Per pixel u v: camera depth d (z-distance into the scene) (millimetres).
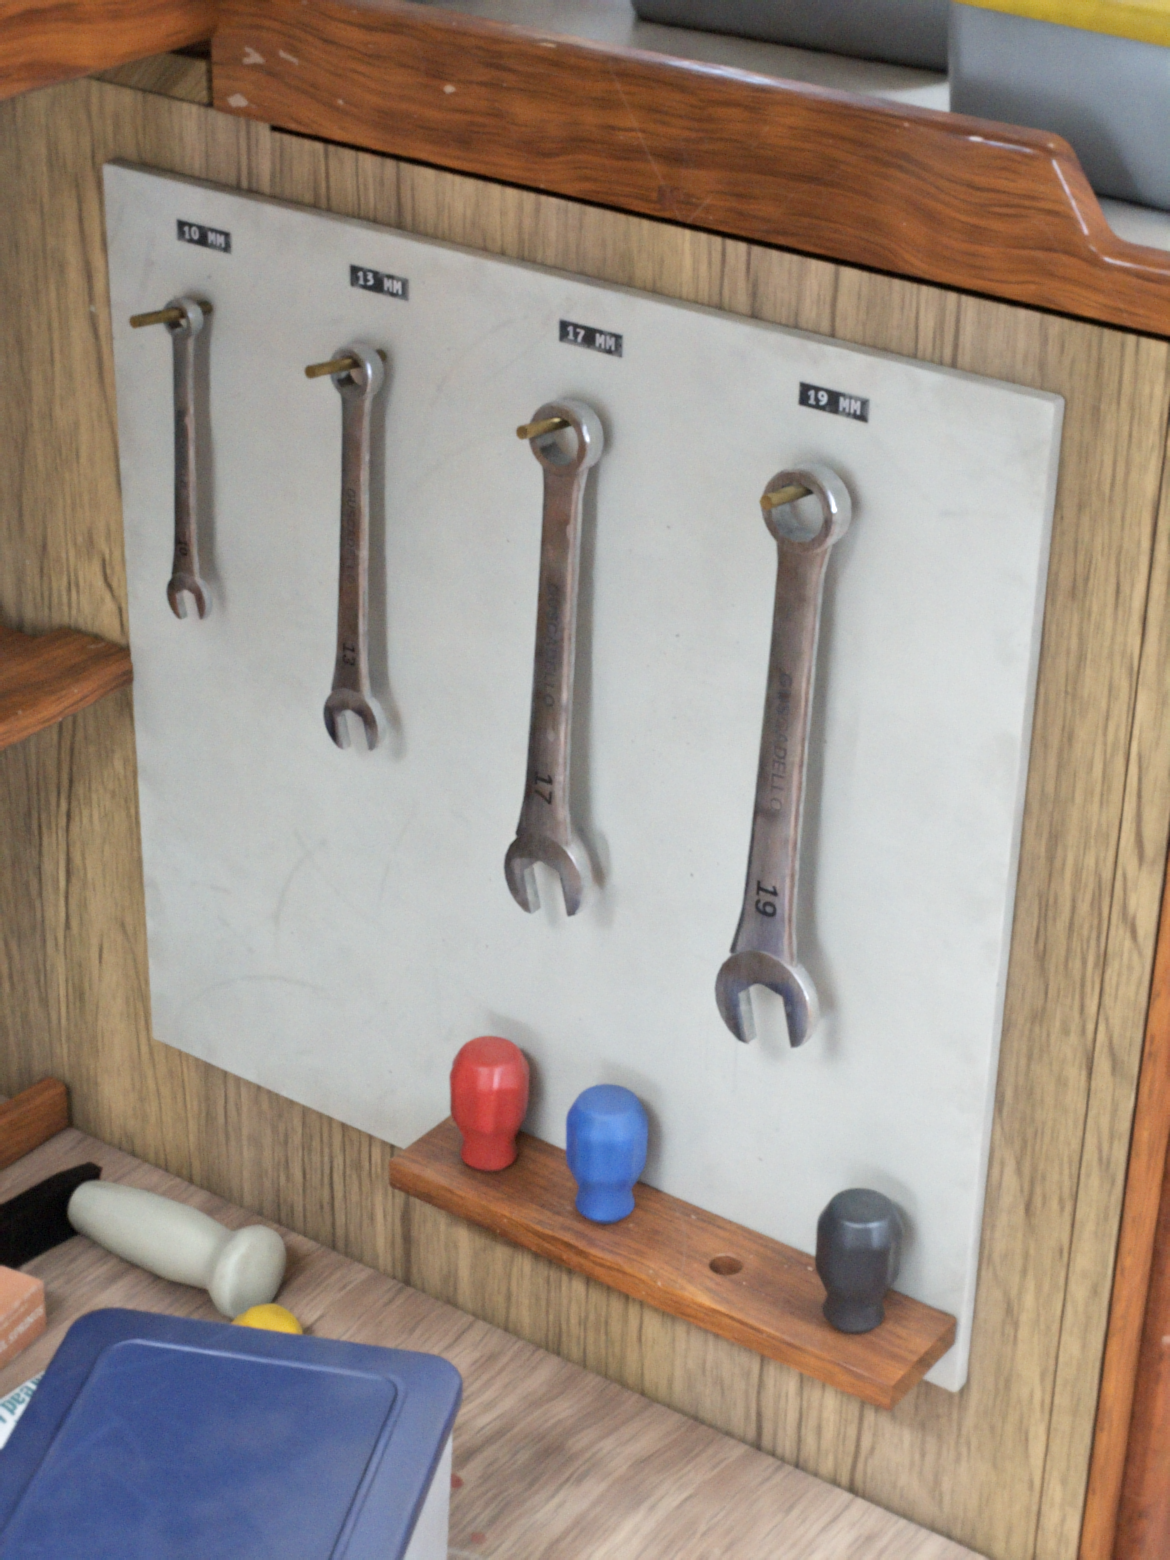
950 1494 1261
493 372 1159
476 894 1274
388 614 1241
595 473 1149
